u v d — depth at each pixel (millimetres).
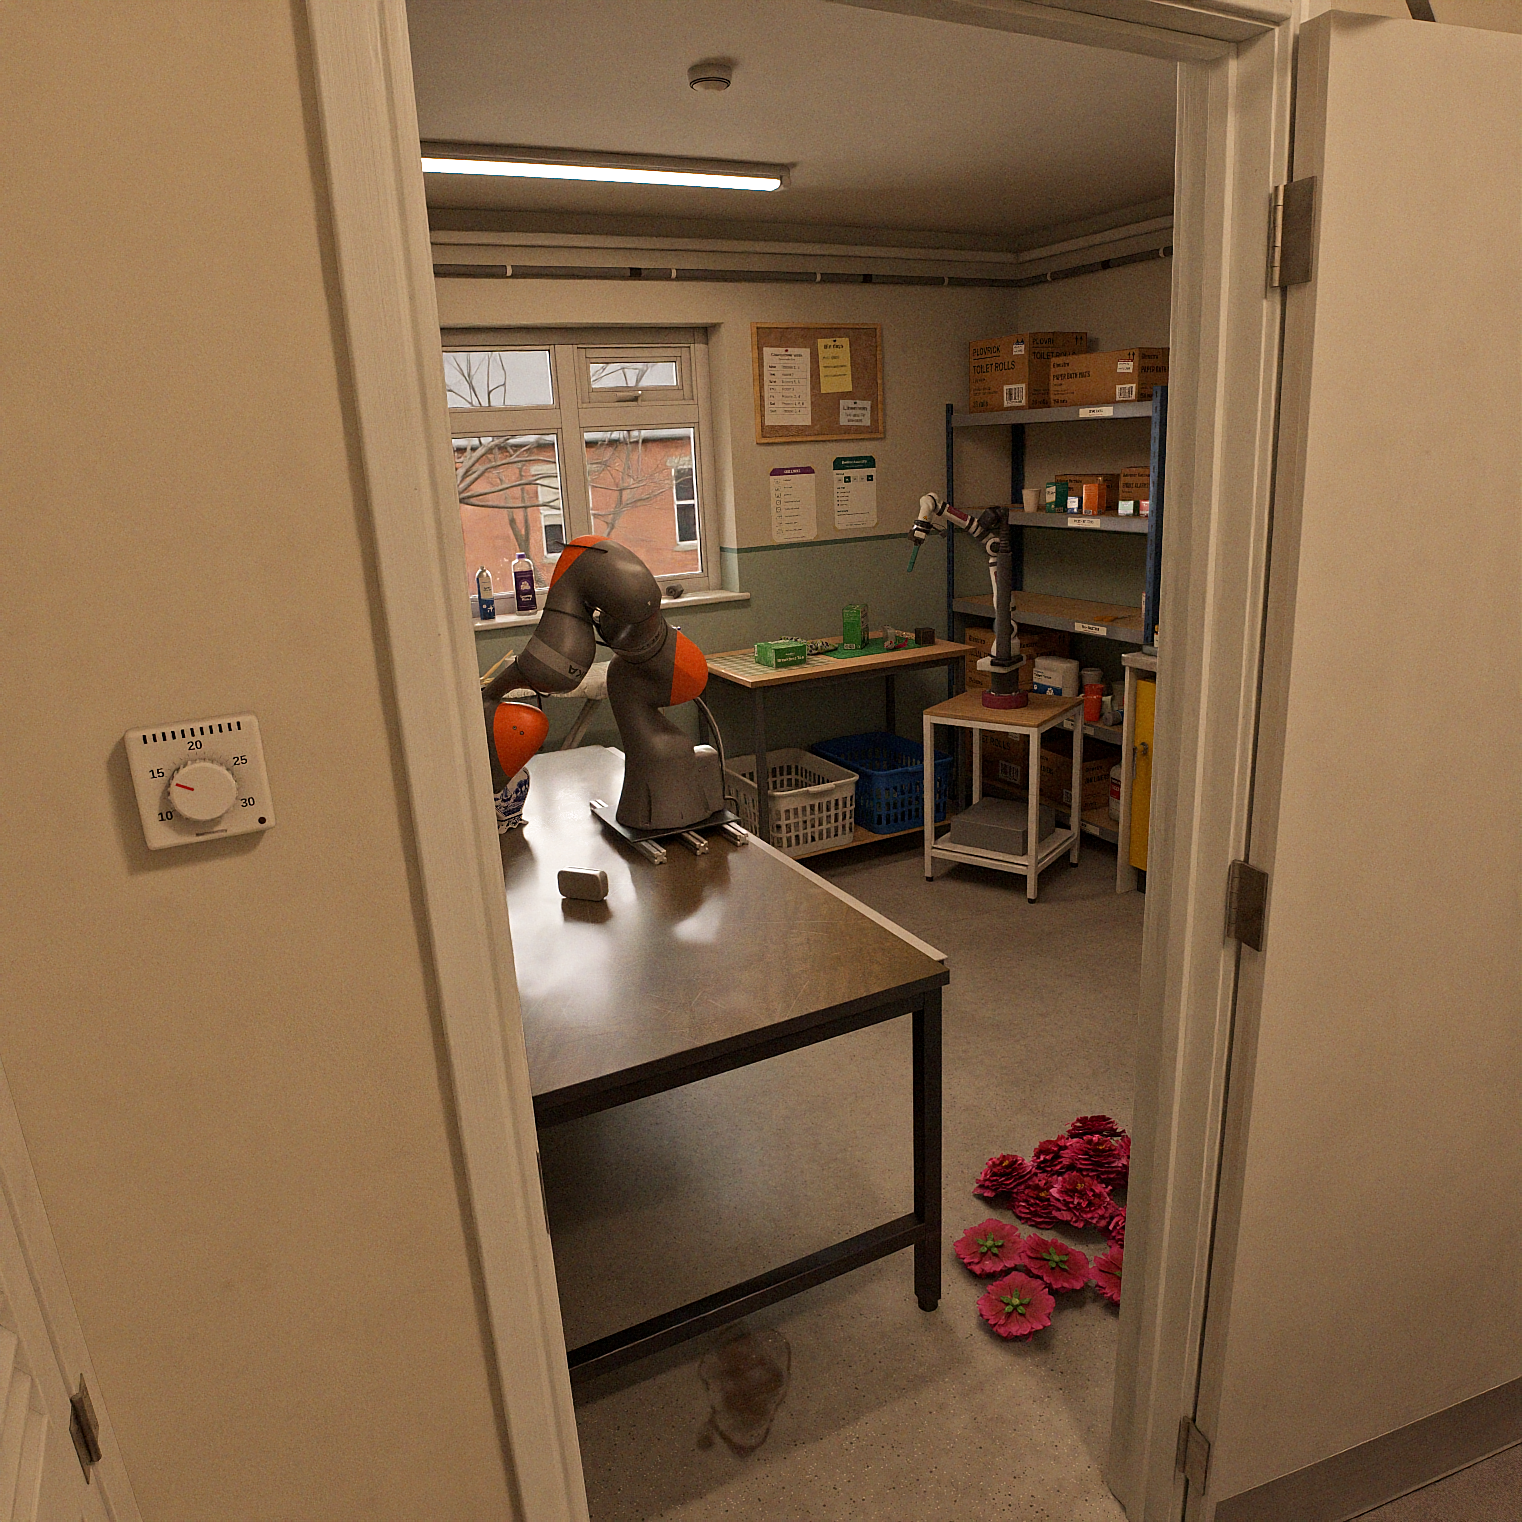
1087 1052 3027
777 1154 2660
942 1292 2193
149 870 774
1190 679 1316
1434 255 1120
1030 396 4347
